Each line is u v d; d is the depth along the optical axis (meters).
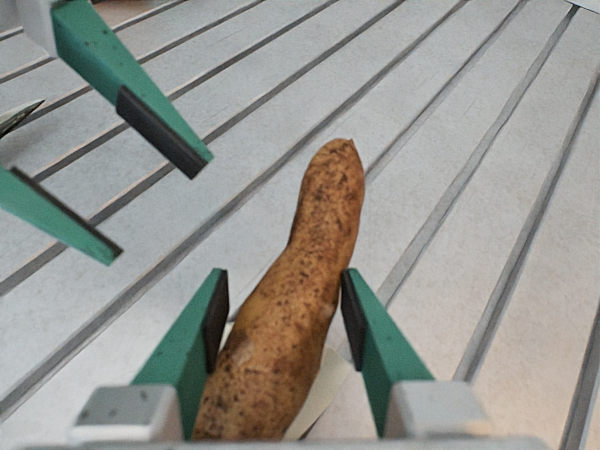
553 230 0.238
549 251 0.228
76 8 0.091
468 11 0.402
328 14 0.371
